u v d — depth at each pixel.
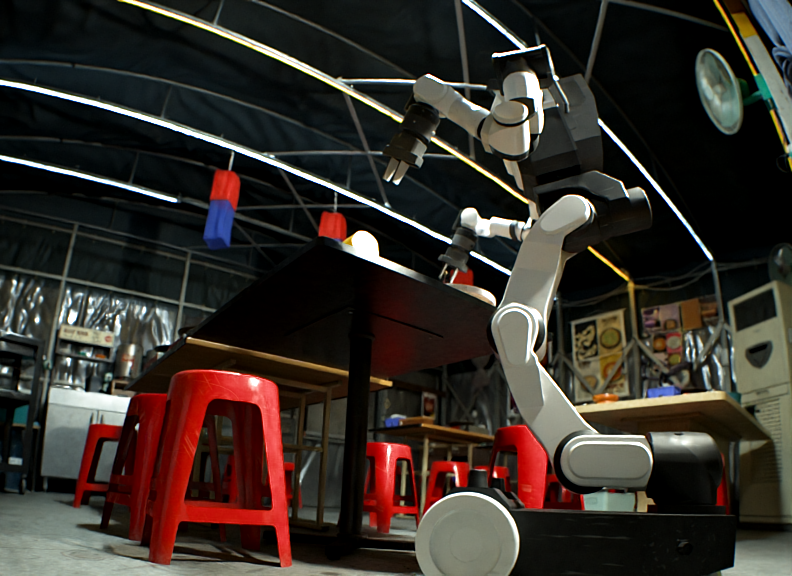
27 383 4.066
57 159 3.562
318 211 4.961
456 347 1.795
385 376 2.326
